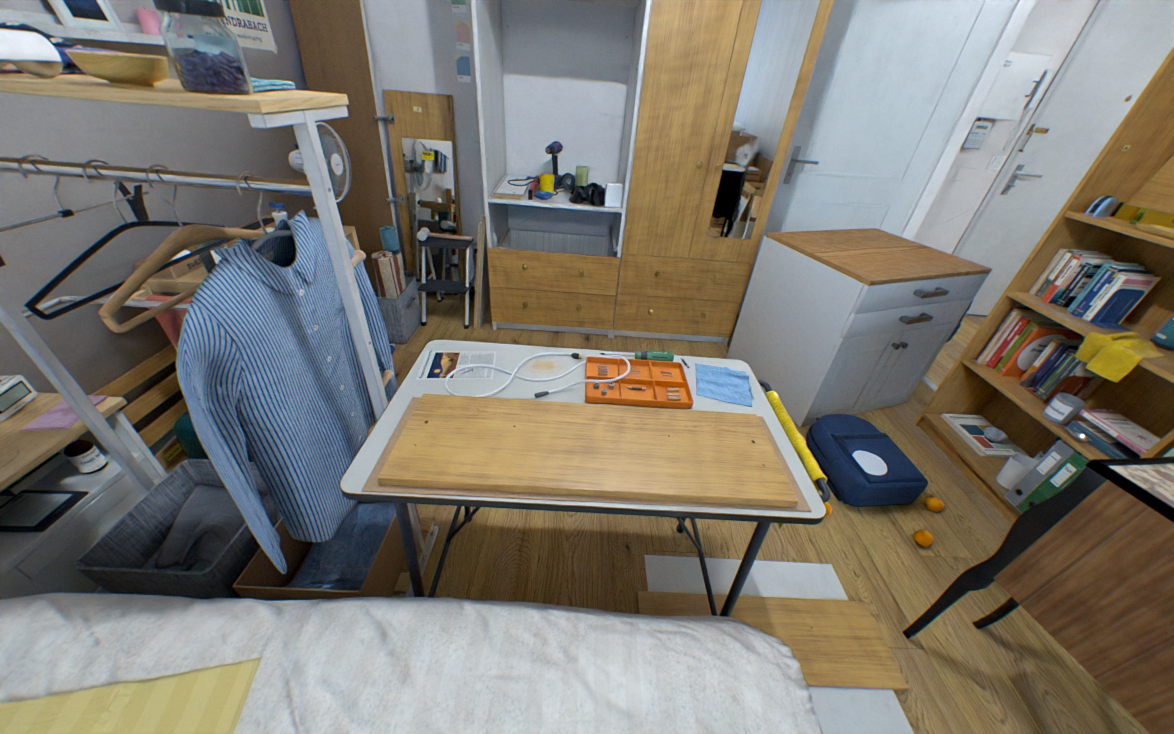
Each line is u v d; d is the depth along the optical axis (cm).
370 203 265.3
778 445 89.1
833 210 263.2
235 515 118.3
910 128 237.4
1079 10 230.3
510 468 75.8
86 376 139.6
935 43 215.7
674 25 176.0
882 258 188.4
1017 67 236.5
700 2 171.7
